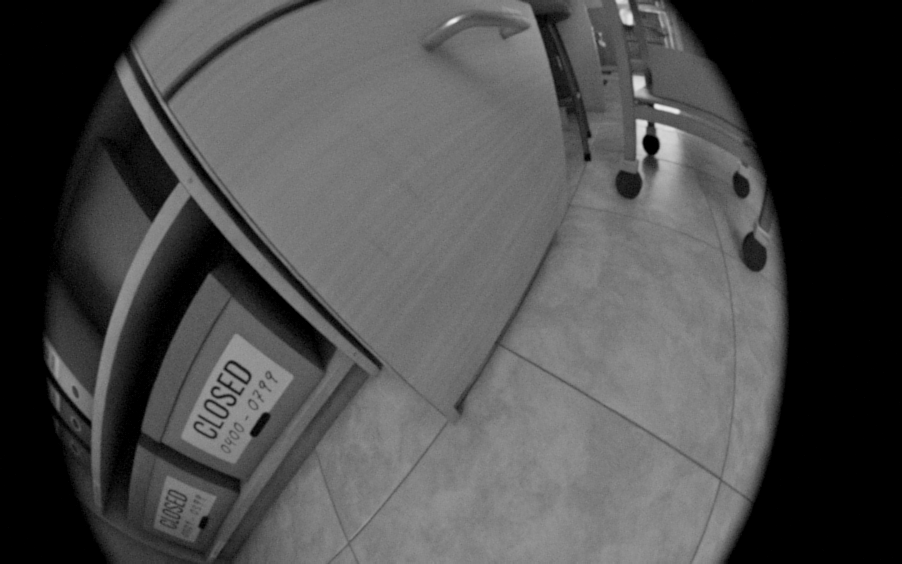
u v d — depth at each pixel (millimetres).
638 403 164
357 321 116
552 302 309
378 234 108
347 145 82
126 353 136
